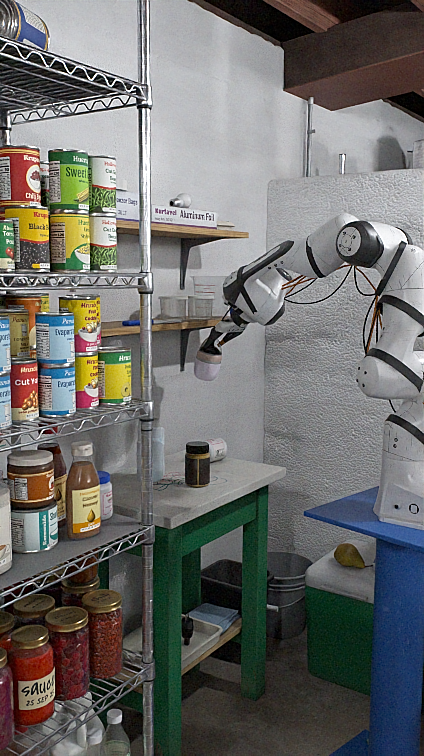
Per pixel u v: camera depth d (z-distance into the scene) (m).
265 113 2.831
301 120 3.070
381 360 1.650
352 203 2.699
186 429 2.586
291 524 3.010
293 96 2.997
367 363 1.662
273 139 2.898
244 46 2.672
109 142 2.141
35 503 1.456
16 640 1.424
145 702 1.690
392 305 1.667
